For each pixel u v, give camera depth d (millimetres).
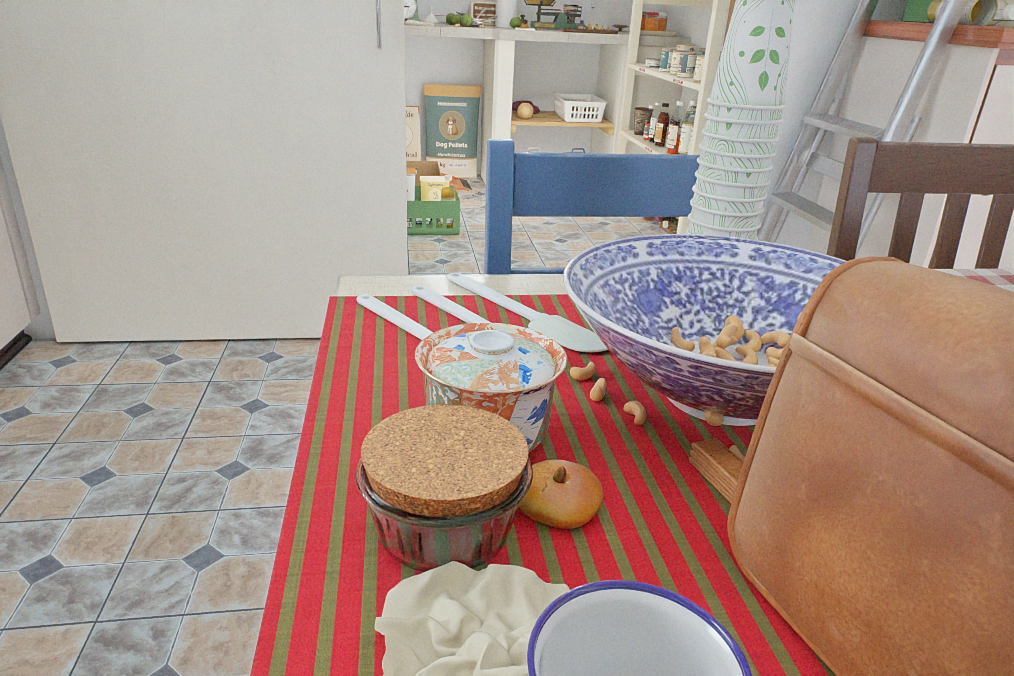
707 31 3830
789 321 690
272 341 2379
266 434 1888
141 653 1265
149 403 1999
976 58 1818
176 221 2171
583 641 333
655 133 3705
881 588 340
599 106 4166
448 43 4373
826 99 2282
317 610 406
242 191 2161
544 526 479
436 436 450
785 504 399
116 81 1990
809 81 2313
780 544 404
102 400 2002
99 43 1946
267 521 1584
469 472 418
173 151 2086
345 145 2145
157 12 1934
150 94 2015
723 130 748
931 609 318
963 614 305
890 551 335
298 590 419
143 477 1704
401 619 382
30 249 2197
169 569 1445
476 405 493
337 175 2179
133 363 2200
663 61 3569
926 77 1903
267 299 2315
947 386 321
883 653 342
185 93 2026
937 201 1948
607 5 4410
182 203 2152
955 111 1885
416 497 396
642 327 685
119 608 1352
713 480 526
